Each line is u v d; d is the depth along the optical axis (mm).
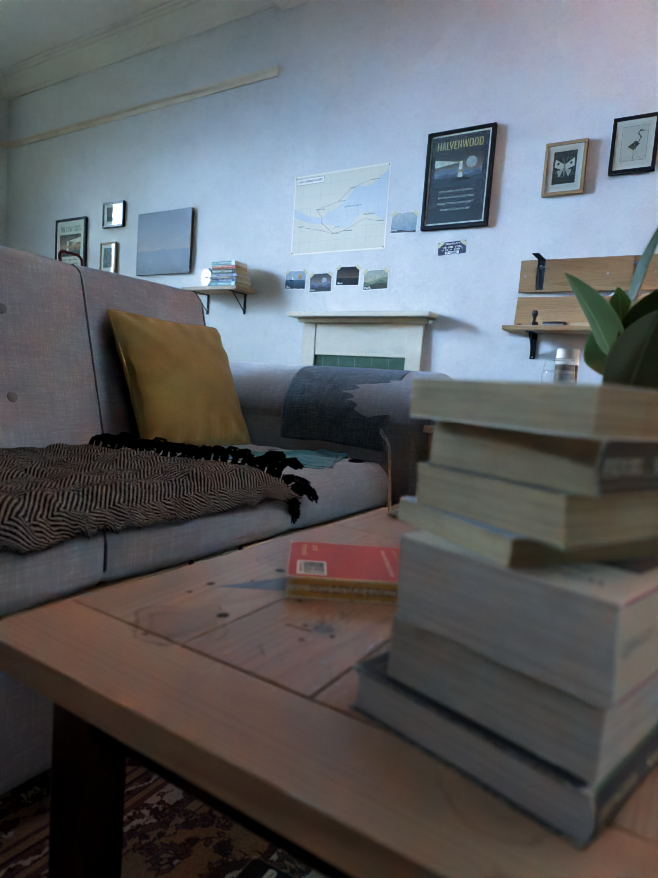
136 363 1466
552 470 299
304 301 3252
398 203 2926
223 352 1717
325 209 3152
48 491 772
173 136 3734
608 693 265
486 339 2720
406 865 259
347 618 523
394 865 263
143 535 839
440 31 2773
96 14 3719
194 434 1528
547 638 286
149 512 837
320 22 3121
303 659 438
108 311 1482
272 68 3271
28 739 735
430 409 356
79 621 474
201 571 620
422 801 295
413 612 348
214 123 3546
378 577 578
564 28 2485
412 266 2900
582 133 2465
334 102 3096
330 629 496
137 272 3934
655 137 2306
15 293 1323
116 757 491
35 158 4529
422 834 273
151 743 347
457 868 255
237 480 1025
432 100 2809
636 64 2349
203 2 3446
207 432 1568
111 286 1552
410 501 387
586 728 277
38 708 742
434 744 332
